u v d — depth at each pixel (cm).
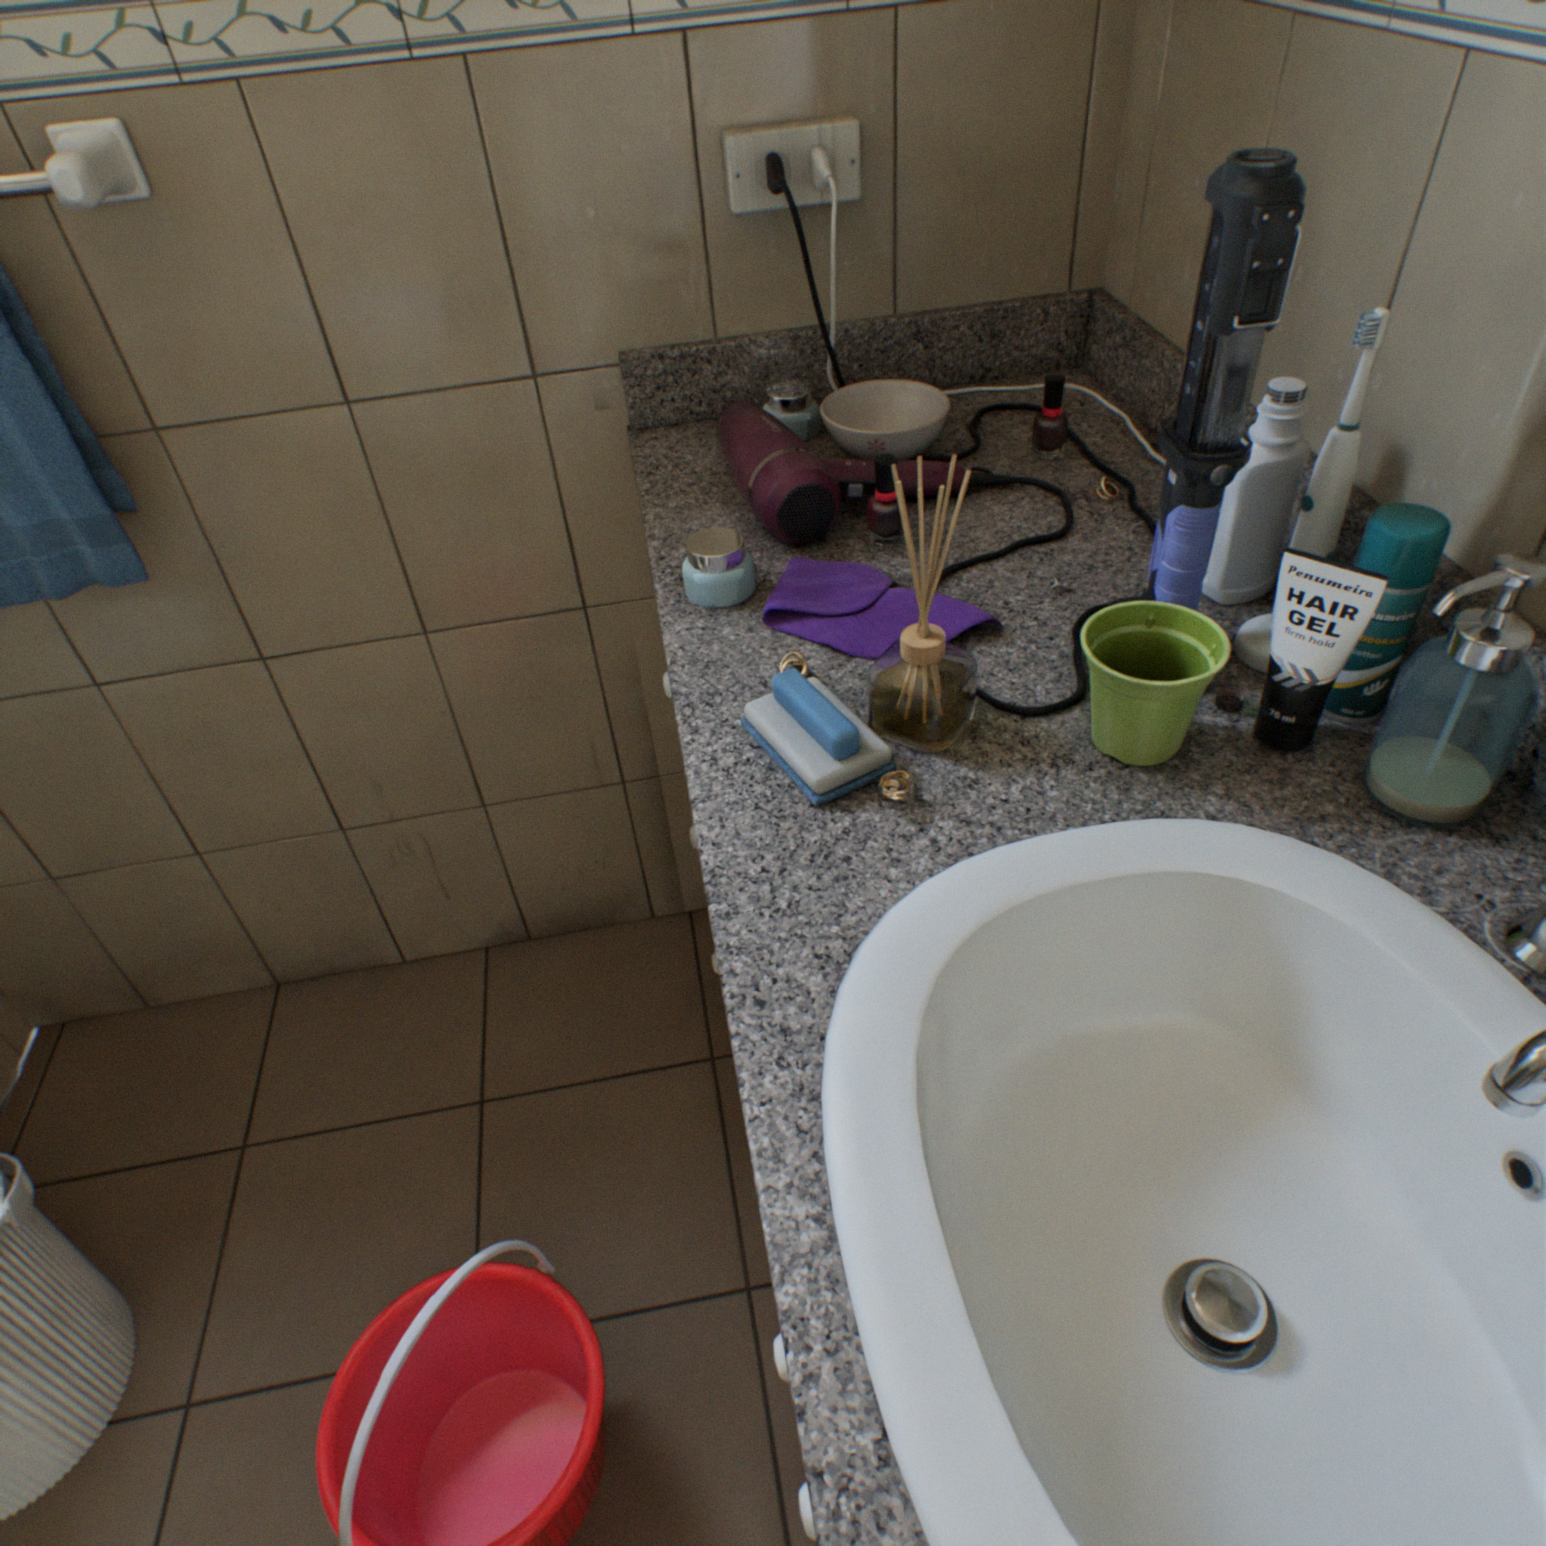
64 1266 121.0
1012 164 112.7
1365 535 69.6
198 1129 154.1
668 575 98.1
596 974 170.2
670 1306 131.2
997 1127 68.3
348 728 143.7
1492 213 68.1
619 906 174.8
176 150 99.4
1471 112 68.4
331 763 146.9
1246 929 67.0
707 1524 114.0
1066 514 100.4
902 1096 55.8
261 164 101.2
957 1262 60.8
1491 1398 55.1
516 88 100.8
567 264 111.5
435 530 127.8
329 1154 149.7
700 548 91.7
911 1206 51.3
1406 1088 61.7
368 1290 135.0
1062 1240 63.5
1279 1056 68.9
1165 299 109.2
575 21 98.2
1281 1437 55.4
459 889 166.2
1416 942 60.6
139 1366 130.1
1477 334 70.7
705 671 86.6
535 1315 118.8
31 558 112.8
